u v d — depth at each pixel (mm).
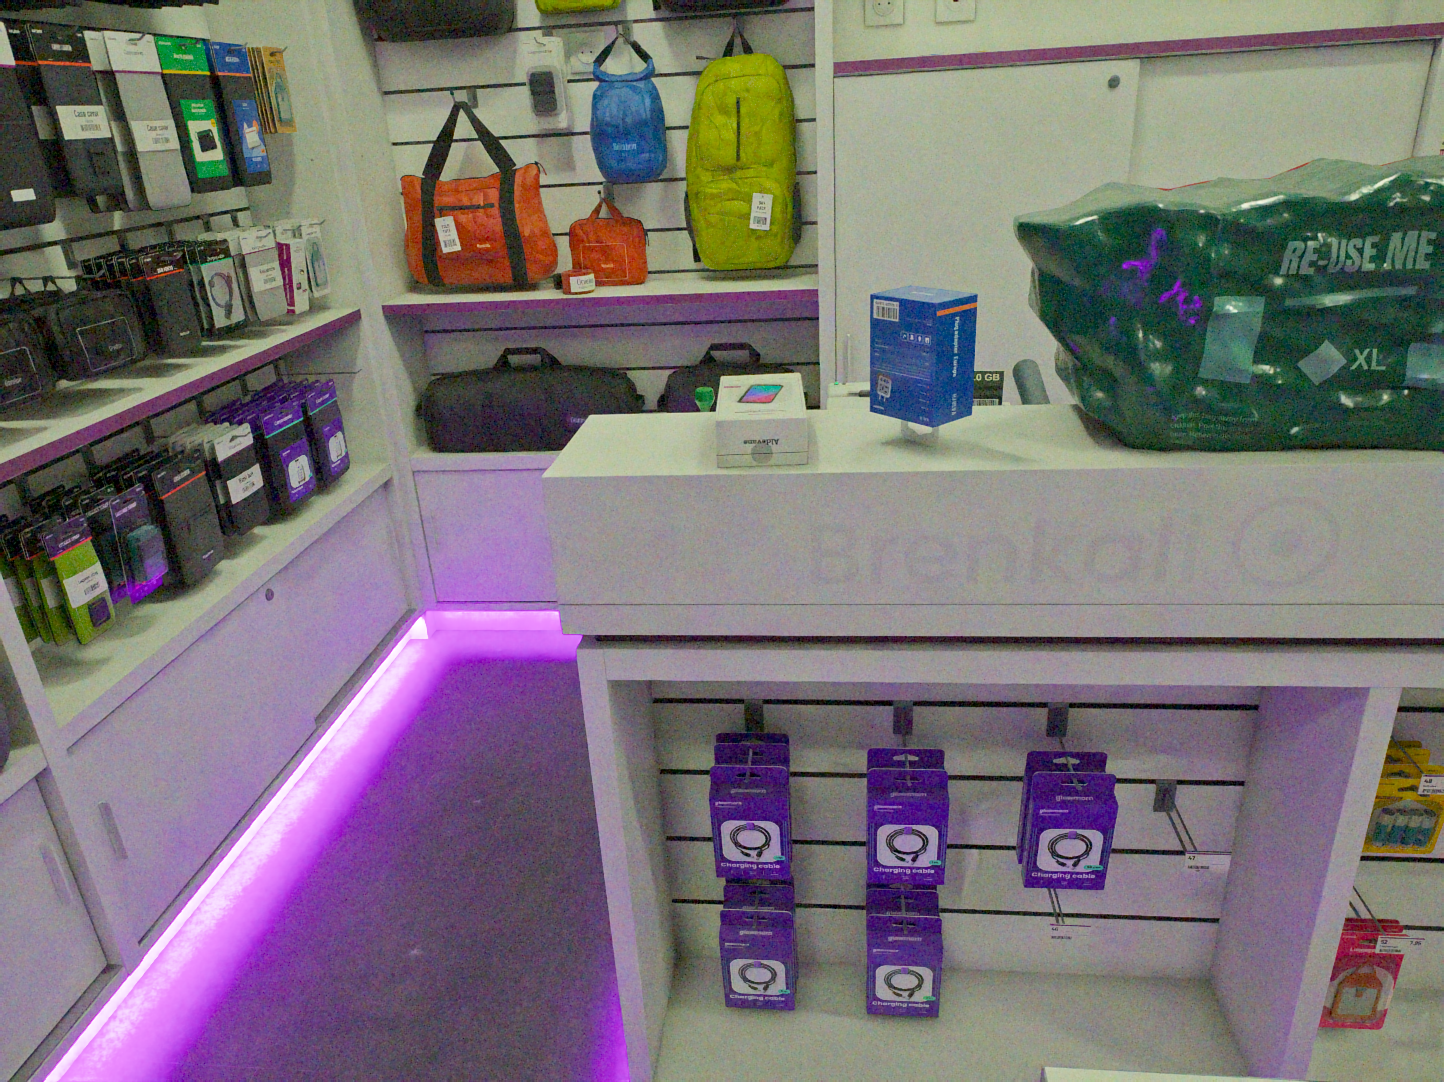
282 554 2043
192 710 1766
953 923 1442
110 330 1602
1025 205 2175
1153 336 906
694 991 1463
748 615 1019
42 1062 1427
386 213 2446
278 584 2039
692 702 1344
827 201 2208
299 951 1746
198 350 2009
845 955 1488
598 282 2476
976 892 1415
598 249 2440
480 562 2670
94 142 1579
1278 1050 1203
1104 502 932
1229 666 995
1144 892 1384
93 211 1742
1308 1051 1181
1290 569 938
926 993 1348
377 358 2465
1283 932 1187
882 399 999
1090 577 963
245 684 1924
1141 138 2117
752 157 2279
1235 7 2171
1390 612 945
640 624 1037
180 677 1734
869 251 2248
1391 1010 1369
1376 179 847
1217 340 896
